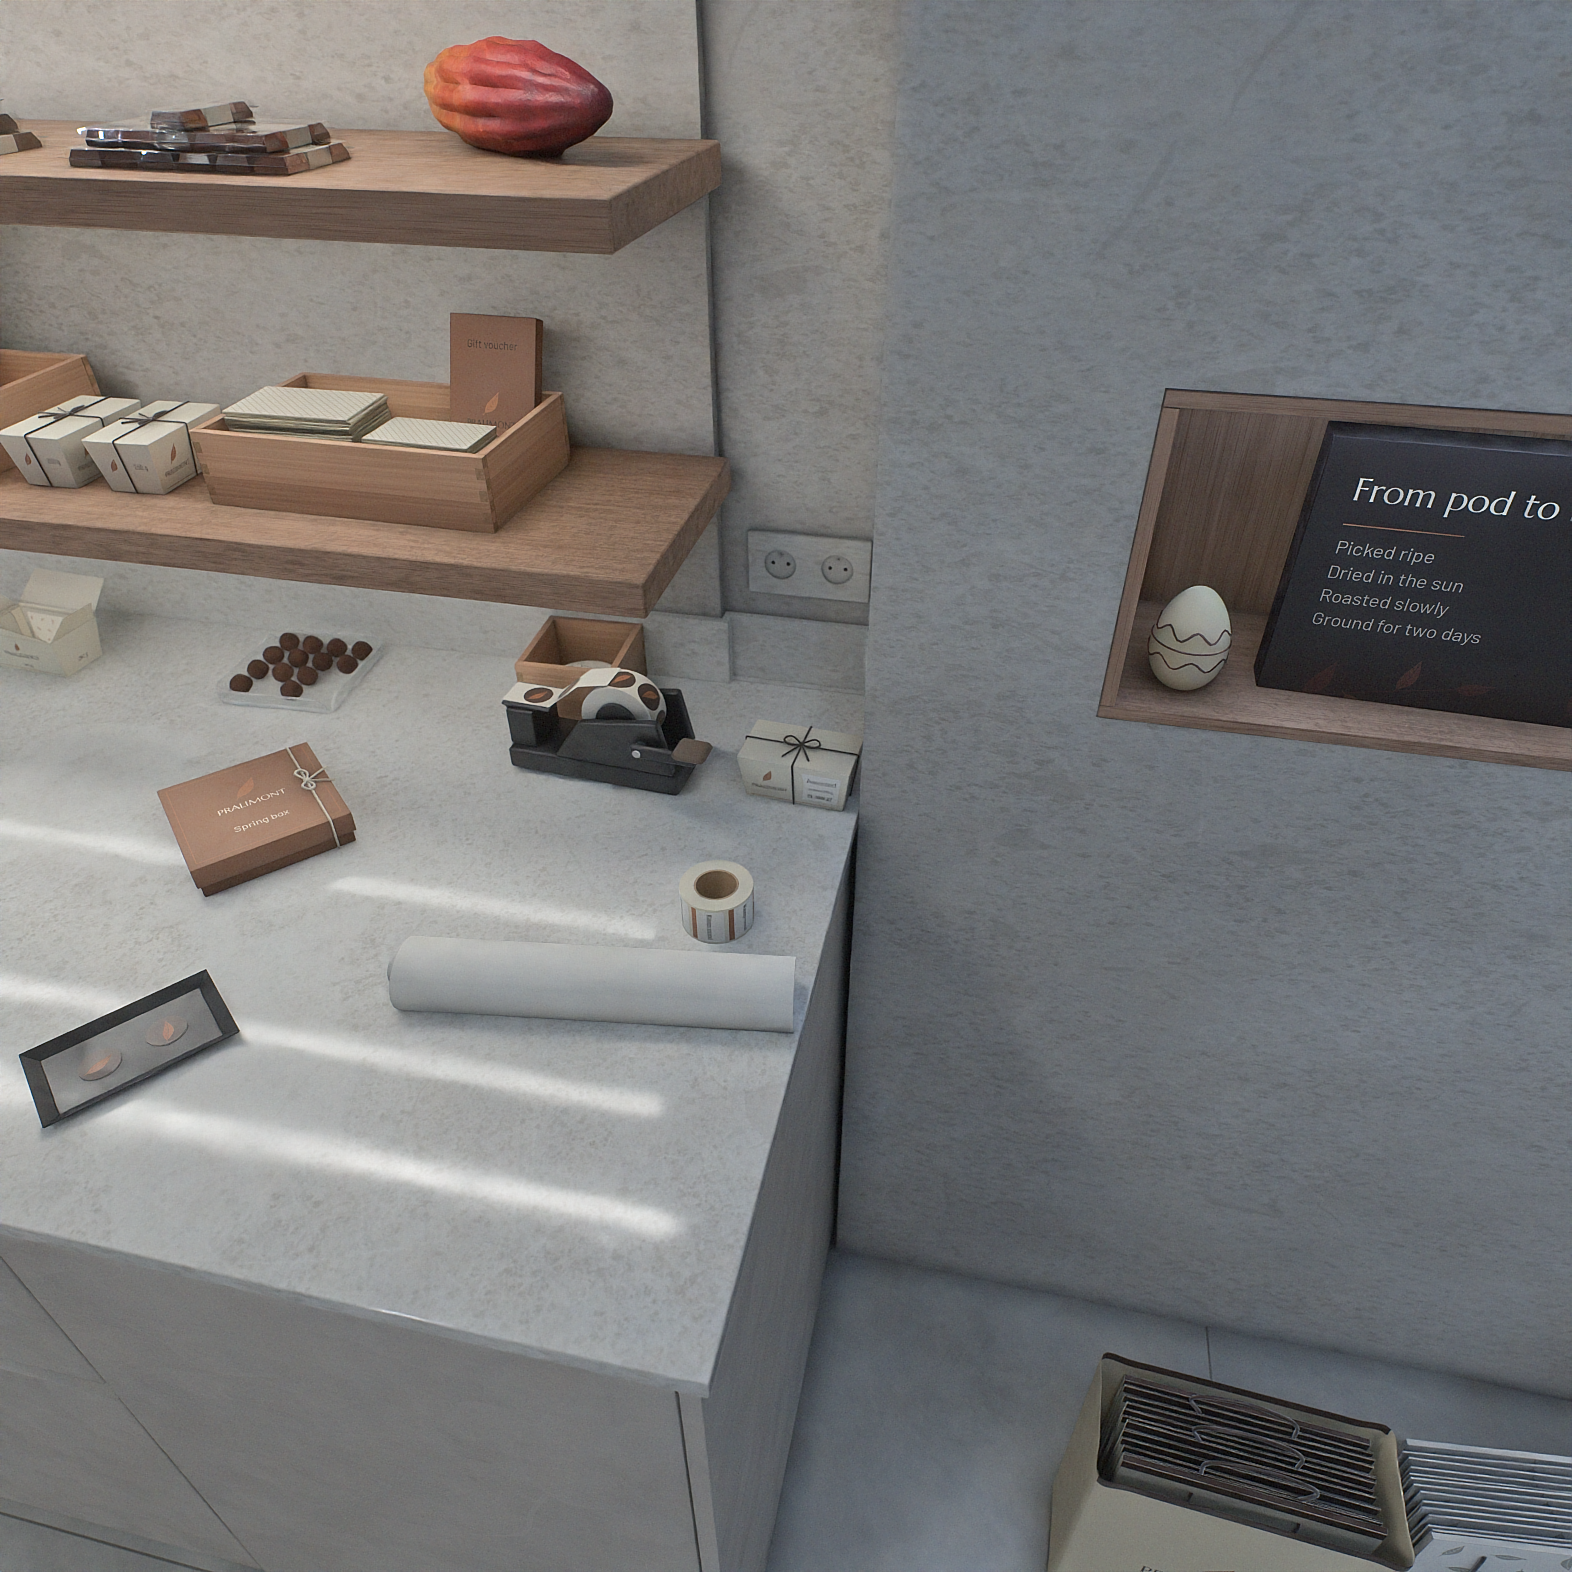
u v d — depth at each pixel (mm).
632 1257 793
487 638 1456
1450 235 773
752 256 1126
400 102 1091
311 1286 776
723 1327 754
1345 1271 1512
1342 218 780
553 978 953
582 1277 781
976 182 816
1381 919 1141
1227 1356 1632
